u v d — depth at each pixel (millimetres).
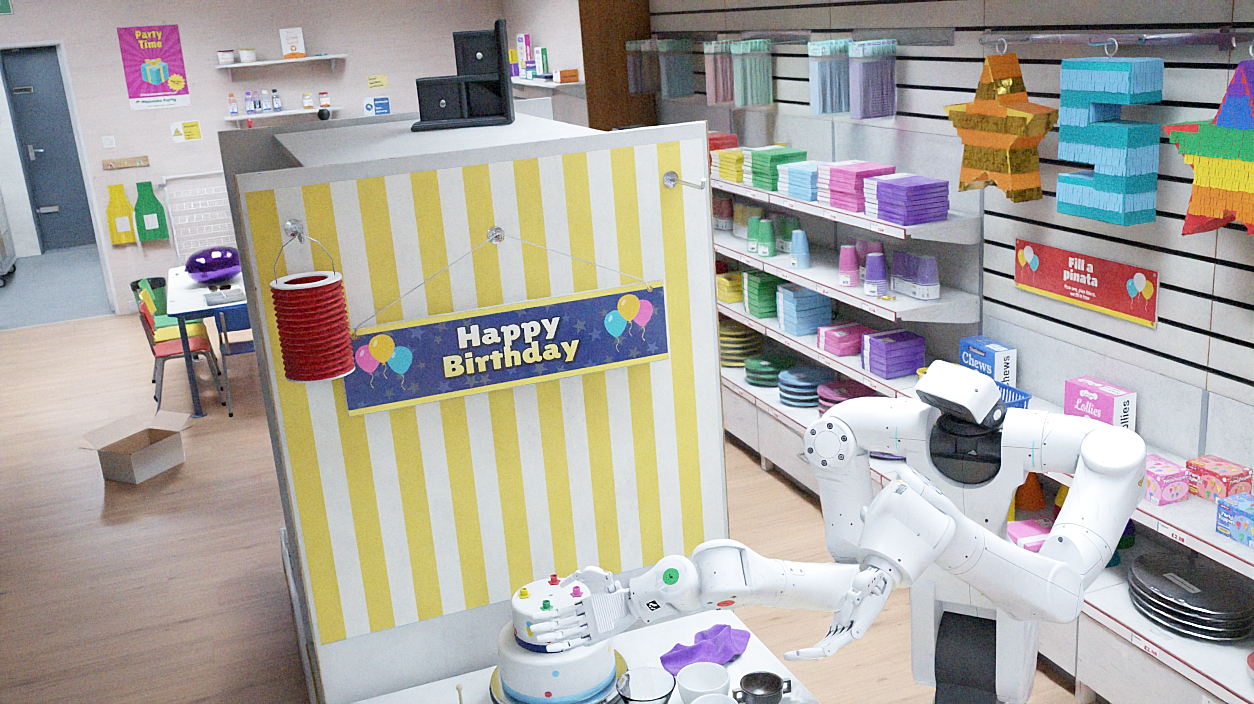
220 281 6816
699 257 2289
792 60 5045
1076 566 1736
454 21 9303
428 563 2249
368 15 9067
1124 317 3427
